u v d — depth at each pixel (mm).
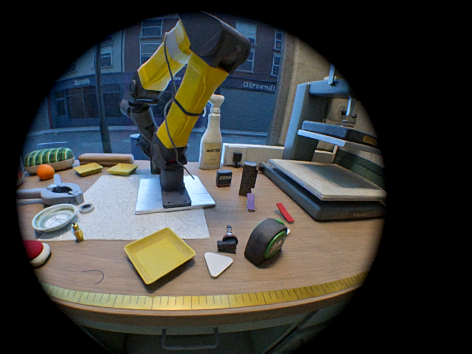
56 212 330
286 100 708
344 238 321
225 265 249
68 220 293
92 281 212
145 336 519
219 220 364
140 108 416
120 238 294
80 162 631
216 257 263
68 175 550
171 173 411
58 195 360
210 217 372
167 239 294
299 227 354
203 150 641
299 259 271
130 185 500
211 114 592
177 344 506
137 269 217
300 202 432
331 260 267
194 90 280
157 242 286
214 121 599
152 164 595
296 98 569
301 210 421
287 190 495
